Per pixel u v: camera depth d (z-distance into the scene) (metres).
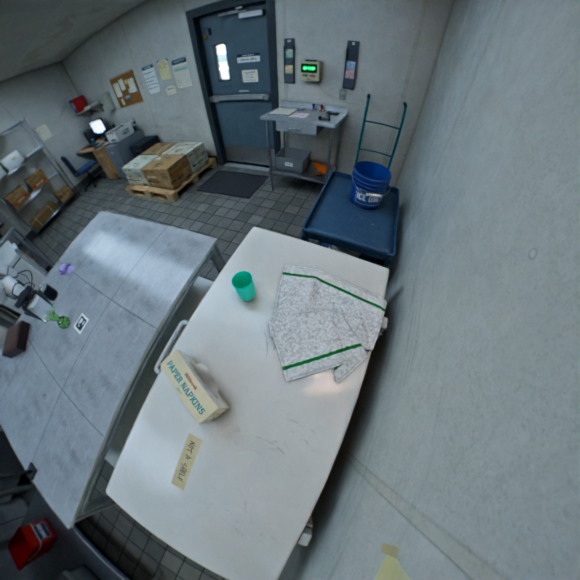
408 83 1.265
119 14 0.963
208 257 1.052
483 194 0.370
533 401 0.141
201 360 0.669
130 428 1.006
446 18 0.686
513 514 0.092
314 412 0.595
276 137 2.267
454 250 0.481
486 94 0.341
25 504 0.628
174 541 0.352
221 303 0.777
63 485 0.409
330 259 0.879
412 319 0.649
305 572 0.358
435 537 0.152
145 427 0.540
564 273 0.143
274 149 2.428
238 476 0.491
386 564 0.180
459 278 0.422
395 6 0.752
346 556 0.278
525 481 0.102
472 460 0.185
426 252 0.703
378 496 0.343
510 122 0.254
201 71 1.654
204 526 0.395
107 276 0.939
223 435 0.553
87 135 2.534
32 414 0.527
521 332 0.198
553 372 0.129
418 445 0.326
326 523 0.479
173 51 1.435
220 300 0.783
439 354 0.407
